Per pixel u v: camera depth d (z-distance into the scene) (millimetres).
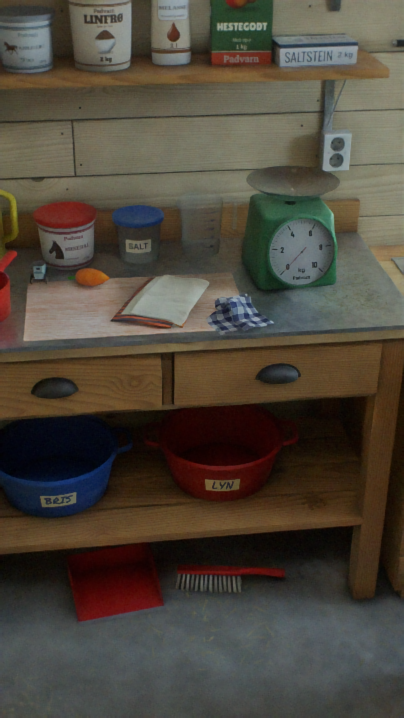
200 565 2557
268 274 2223
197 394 2134
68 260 2324
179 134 2386
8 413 2096
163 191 2456
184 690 2272
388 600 2536
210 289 2243
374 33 2323
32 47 2073
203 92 2342
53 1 2193
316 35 2227
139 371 2085
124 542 2337
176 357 2080
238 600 2534
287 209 2221
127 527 2362
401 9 2303
